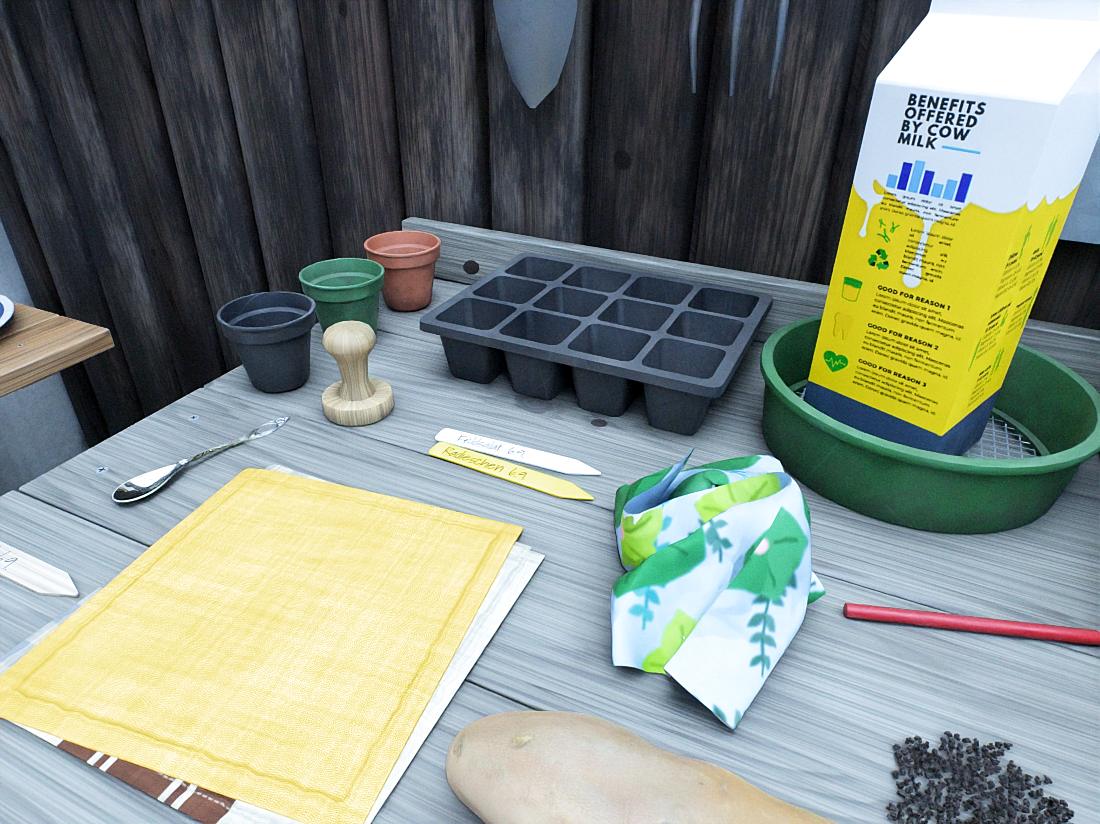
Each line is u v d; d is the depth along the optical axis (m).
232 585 0.377
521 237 0.700
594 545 0.415
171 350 1.057
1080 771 0.302
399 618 0.360
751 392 0.565
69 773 0.295
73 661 0.336
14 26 0.893
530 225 0.704
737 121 0.582
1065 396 0.478
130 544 0.410
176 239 0.936
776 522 0.335
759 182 0.595
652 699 0.329
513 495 0.453
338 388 0.533
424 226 0.731
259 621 0.357
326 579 0.382
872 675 0.341
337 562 0.392
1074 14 0.353
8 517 0.429
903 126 0.387
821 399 0.482
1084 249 0.522
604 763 0.245
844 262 0.437
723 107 0.584
